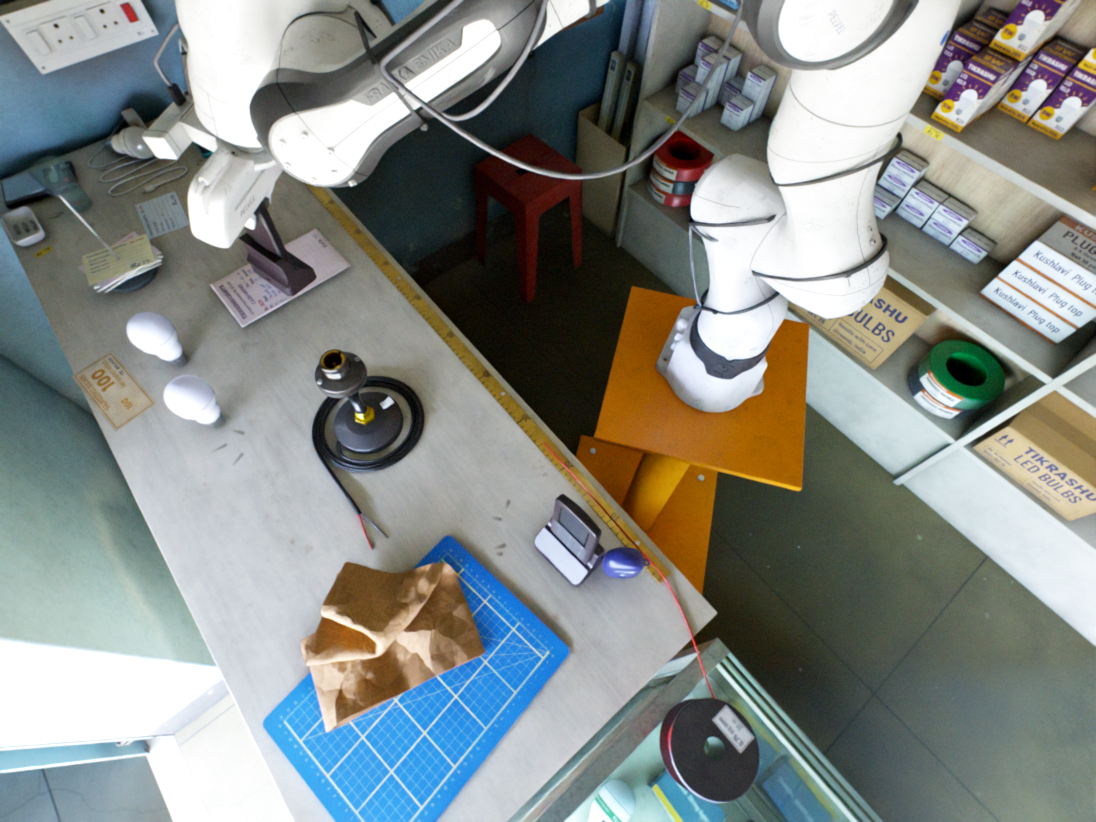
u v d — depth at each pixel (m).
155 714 1.248
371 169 0.479
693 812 1.050
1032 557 1.530
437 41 0.388
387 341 0.902
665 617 0.702
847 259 0.594
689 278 2.009
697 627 0.697
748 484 1.747
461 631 0.684
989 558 1.643
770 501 1.721
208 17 0.436
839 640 1.530
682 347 0.898
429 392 0.856
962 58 1.096
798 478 0.883
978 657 1.513
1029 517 1.468
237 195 0.569
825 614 1.562
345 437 0.800
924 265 1.369
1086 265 1.141
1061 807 1.353
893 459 1.728
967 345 1.519
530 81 1.768
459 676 0.665
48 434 1.270
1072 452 1.338
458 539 0.747
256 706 0.650
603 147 1.963
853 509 1.711
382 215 1.759
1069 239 1.176
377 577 0.714
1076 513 1.363
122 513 1.351
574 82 1.893
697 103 1.609
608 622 0.699
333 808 0.602
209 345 0.894
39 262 0.974
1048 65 1.056
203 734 1.406
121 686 1.065
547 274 2.155
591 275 2.155
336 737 0.633
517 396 0.855
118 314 0.922
